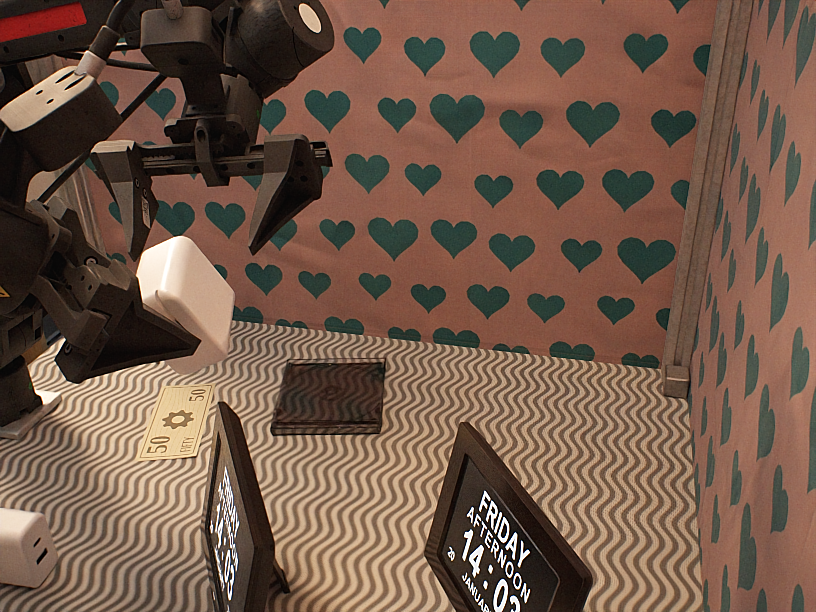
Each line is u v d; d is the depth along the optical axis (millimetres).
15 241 392
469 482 664
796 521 418
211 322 493
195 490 818
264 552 560
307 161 557
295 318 1095
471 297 1010
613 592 693
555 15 825
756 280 594
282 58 586
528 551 585
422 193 958
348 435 891
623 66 832
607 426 895
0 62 675
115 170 552
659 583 700
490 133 902
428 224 976
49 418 932
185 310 471
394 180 959
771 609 450
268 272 1069
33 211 409
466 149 918
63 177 744
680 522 763
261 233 541
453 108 899
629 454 852
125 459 864
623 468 833
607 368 996
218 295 516
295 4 582
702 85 822
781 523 448
